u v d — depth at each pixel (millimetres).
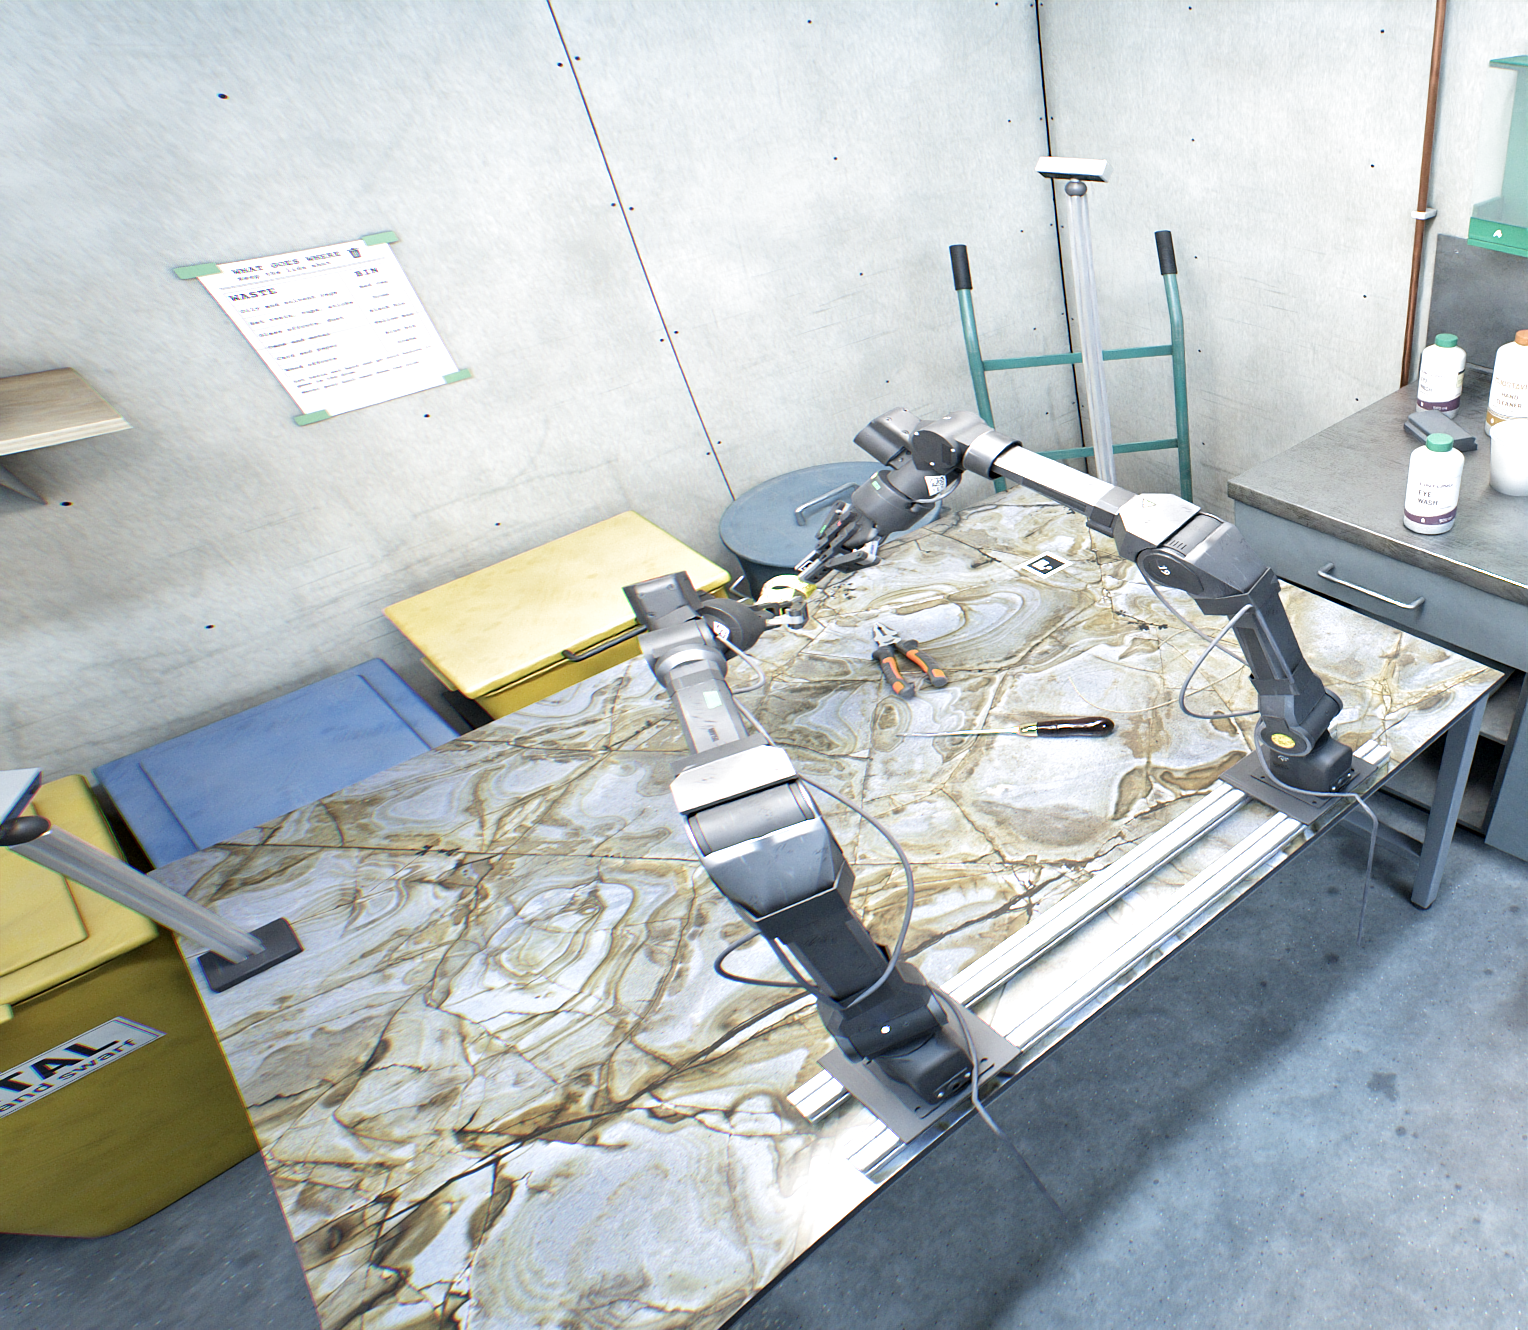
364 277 1394
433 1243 769
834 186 1946
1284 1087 1571
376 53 1295
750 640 1015
